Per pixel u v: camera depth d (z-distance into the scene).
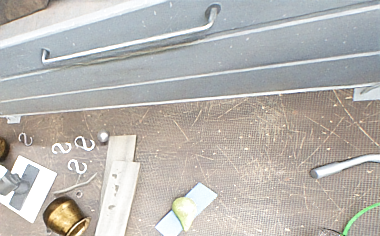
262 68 0.507
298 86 0.538
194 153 0.635
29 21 1.850
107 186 0.695
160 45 0.500
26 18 1.873
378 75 0.470
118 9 0.443
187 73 0.563
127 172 0.672
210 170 0.611
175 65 0.545
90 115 0.811
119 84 0.658
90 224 0.750
